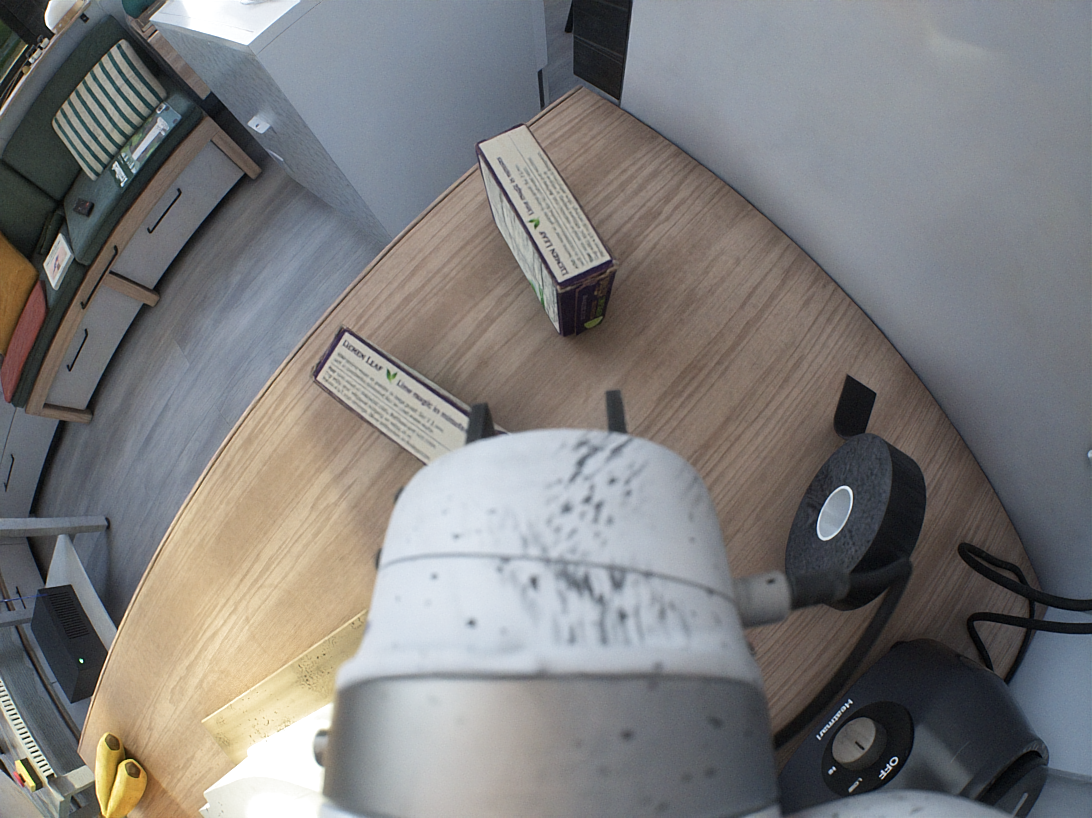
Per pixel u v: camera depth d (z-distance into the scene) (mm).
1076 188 71
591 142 273
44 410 987
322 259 1266
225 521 256
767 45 154
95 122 737
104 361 1206
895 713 168
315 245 1273
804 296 257
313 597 249
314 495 256
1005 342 162
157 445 1231
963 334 189
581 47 245
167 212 1098
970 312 174
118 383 1268
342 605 248
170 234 1170
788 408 250
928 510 238
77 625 867
